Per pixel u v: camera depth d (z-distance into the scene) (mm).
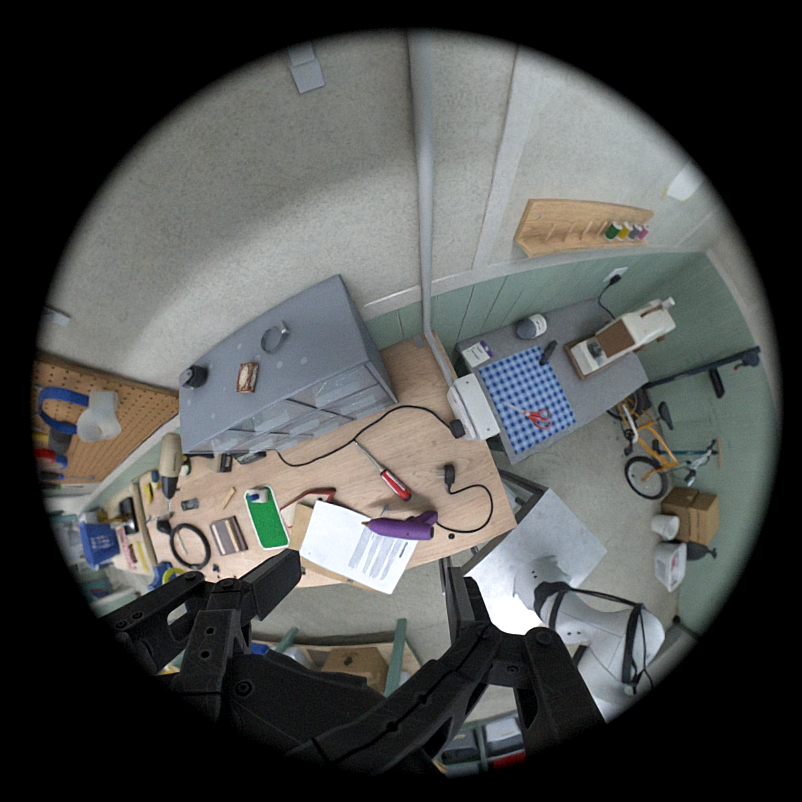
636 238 271
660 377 1090
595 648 142
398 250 272
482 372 685
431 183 164
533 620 403
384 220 215
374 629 1124
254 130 66
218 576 468
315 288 266
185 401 259
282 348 251
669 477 1068
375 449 512
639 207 207
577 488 1203
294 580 80
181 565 483
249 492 485
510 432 638
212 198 100
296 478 516
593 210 222
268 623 1164
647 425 890
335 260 249
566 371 656
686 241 310
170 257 120
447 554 444
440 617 1112
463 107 88
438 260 318
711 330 540
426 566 1213
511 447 629
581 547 437
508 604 429
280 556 79
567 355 666
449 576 73
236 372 254
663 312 376
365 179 154
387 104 81
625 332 395
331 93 60
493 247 316
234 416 240
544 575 383
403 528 365
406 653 902
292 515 468
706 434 714
